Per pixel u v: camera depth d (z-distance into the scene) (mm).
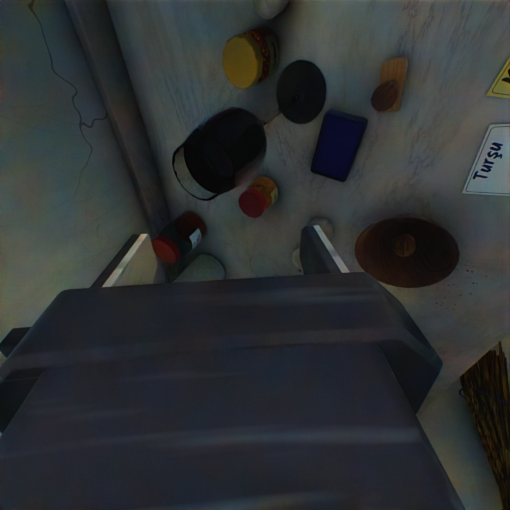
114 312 77
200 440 54
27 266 509
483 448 757
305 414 57
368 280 85
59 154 498
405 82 364
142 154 615
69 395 62
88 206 568
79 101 502
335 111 411
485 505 684
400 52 351
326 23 365
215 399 60
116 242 653
